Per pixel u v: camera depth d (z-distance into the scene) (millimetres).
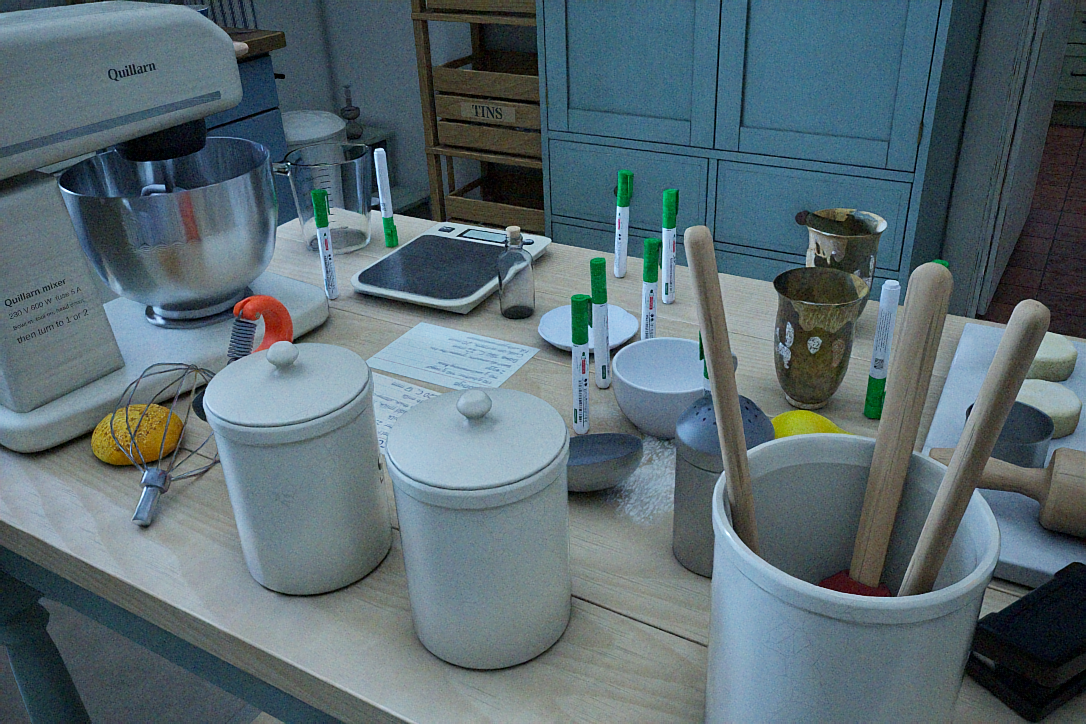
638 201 2527
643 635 616
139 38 819
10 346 801
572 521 723
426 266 1121
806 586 409
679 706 564
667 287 1044
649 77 2365
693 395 774
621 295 1080
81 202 867
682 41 2280
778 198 2320
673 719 556
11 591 978
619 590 654
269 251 972
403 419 584
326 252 1075
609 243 2634
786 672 438
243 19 3005
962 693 564
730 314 1025
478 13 2759
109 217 863
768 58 2192
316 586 655
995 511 680
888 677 421
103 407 852
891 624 403
